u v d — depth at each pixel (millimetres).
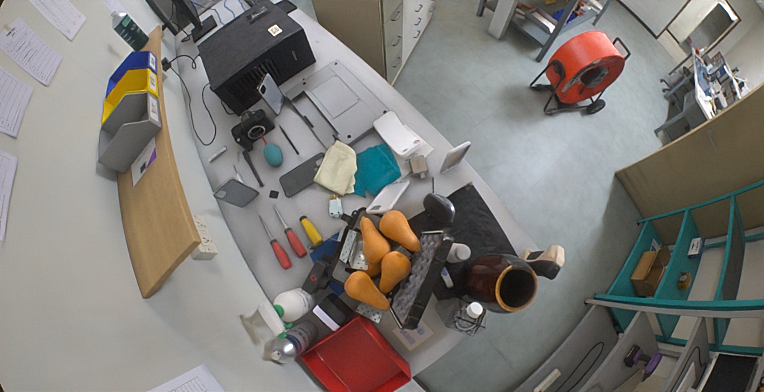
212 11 1063
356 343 600
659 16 1809
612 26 2130
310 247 630
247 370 357
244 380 328
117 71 304
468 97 1709
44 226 88
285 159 745
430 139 749
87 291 136
